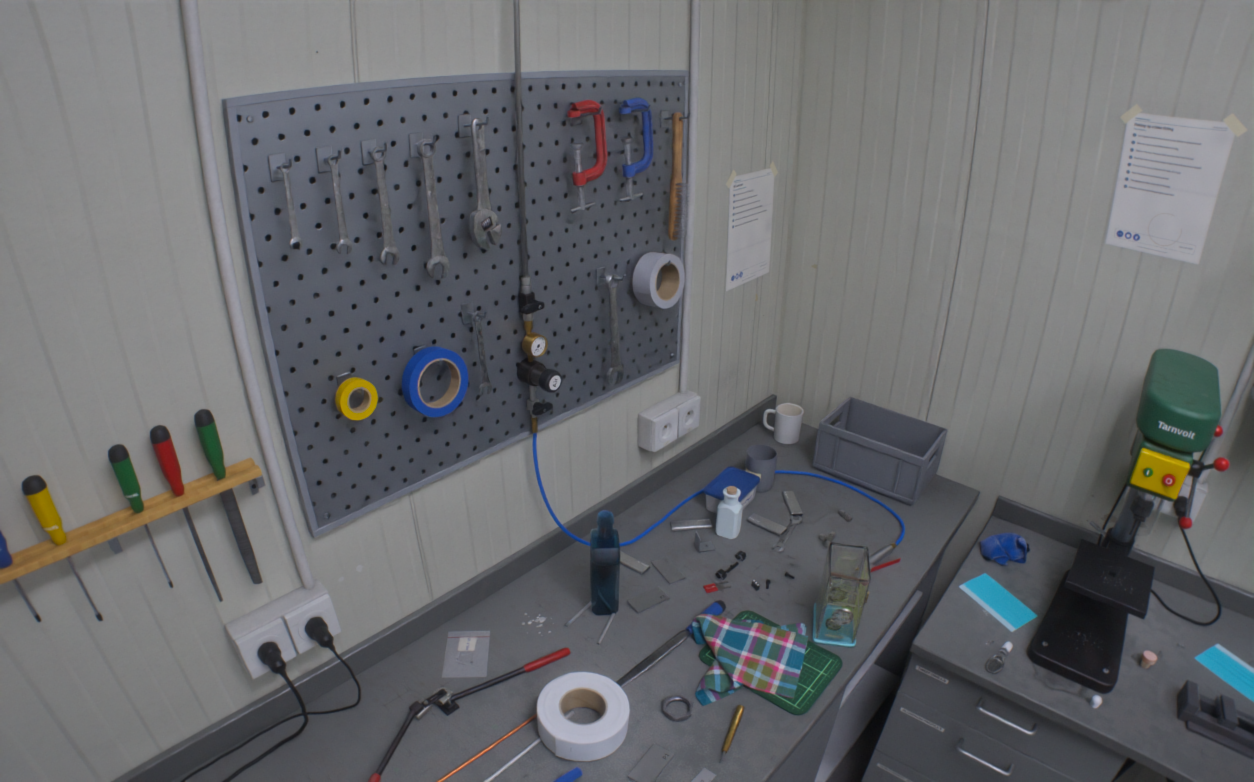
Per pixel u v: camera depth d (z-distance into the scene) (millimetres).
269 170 821
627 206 1362
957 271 1608
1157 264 1264
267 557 999
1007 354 1579
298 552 1020
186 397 838
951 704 1329
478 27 1005
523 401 1308
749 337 1923
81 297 698
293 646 1027
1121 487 1453
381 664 1210
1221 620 1287
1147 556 1426
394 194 975
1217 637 1244
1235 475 1255
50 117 618
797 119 1775
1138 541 1451
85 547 722
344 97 866
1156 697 1120
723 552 1537
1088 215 1341
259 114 786
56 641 763
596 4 1163
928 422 1791
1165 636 1260
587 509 1588
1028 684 1189
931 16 1433
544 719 1049
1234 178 1111
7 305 637
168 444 790
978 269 1568
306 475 997
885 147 1633
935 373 1735
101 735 837
